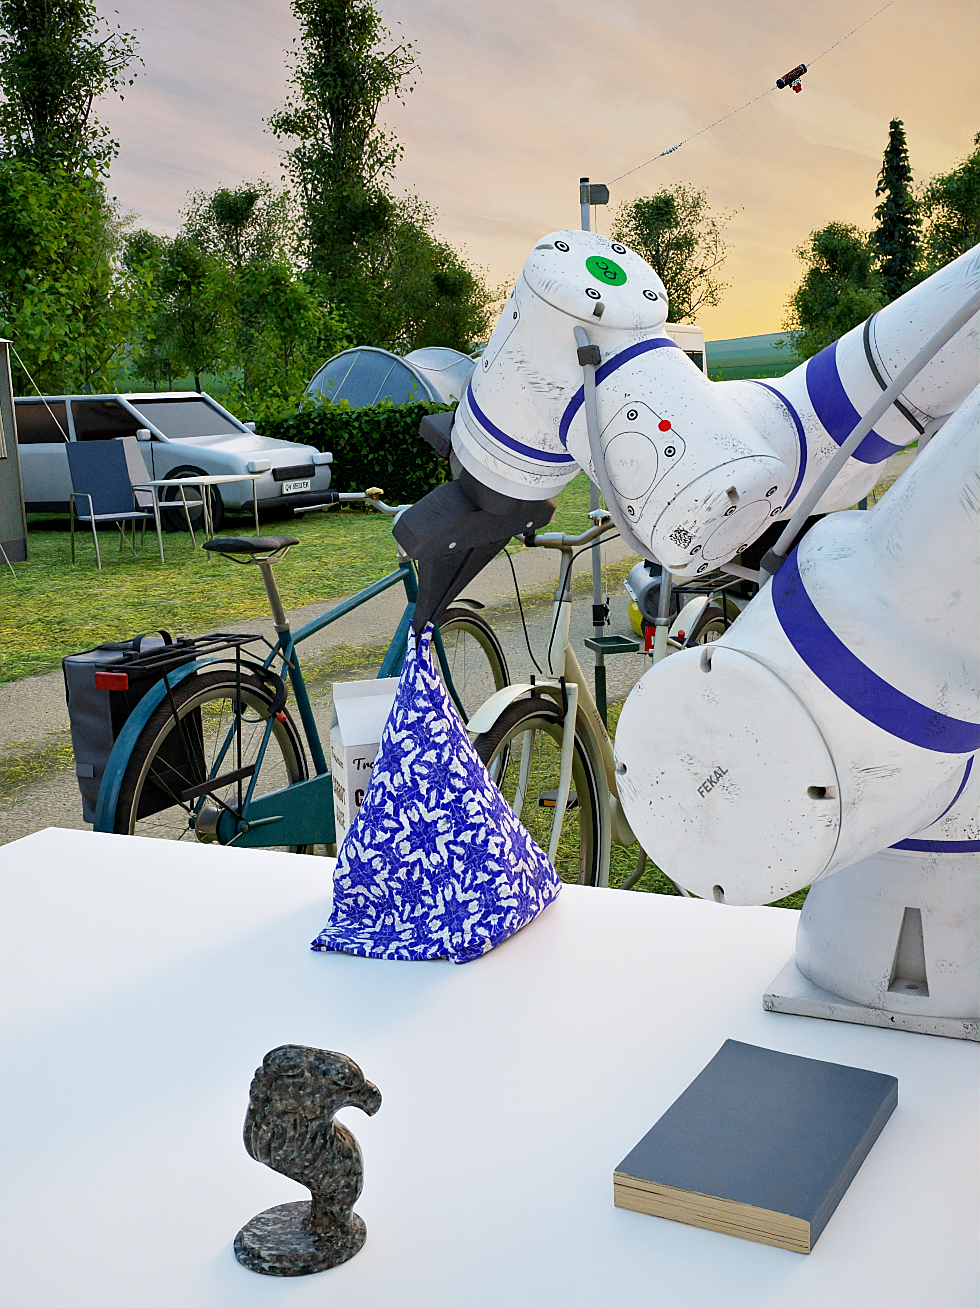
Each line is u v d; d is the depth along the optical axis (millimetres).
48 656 8118
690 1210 808
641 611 7782
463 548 1140
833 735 839
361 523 15742
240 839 3414
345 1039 1063
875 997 1043
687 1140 858
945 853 1025
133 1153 917
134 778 3146
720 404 957
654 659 3688
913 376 810
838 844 860
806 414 1010
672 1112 890
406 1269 782
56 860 1518
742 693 866
